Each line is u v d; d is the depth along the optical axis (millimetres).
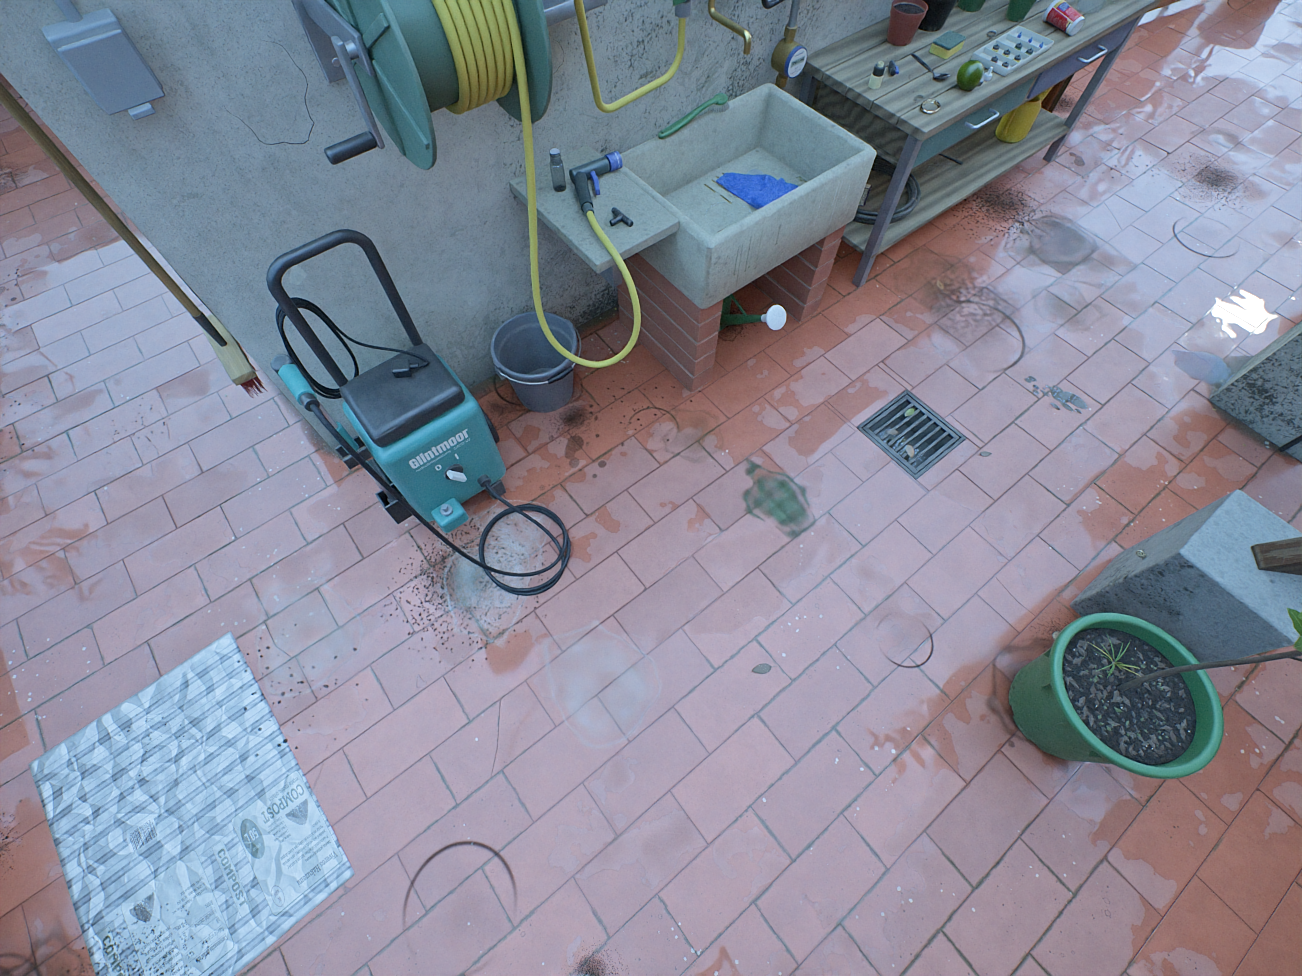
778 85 1867
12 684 1588
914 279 2268
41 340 2153
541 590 1689
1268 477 1856
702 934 1325
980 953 1306
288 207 1282
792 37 1749
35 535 1792
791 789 1459
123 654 1624
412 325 1430
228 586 1713
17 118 1125
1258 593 1270
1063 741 1353
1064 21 1924
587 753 1500
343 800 1454
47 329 2178
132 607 1685
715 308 1725
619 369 2073
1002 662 1598
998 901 1350
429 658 1613
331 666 1605
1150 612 1463
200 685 1583
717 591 1696
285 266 1157
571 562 1740
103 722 1541
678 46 1449
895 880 1370
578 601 1685
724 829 1420
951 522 1792
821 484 1856
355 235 1203
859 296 2228
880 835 1412
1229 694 1555
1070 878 1370
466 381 2002
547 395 1889
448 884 1372
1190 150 2625
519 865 1389
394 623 1659
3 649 1632
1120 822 1422
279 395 2031
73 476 1887
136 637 1645
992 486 1848
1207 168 2565
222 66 1054
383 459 1407
